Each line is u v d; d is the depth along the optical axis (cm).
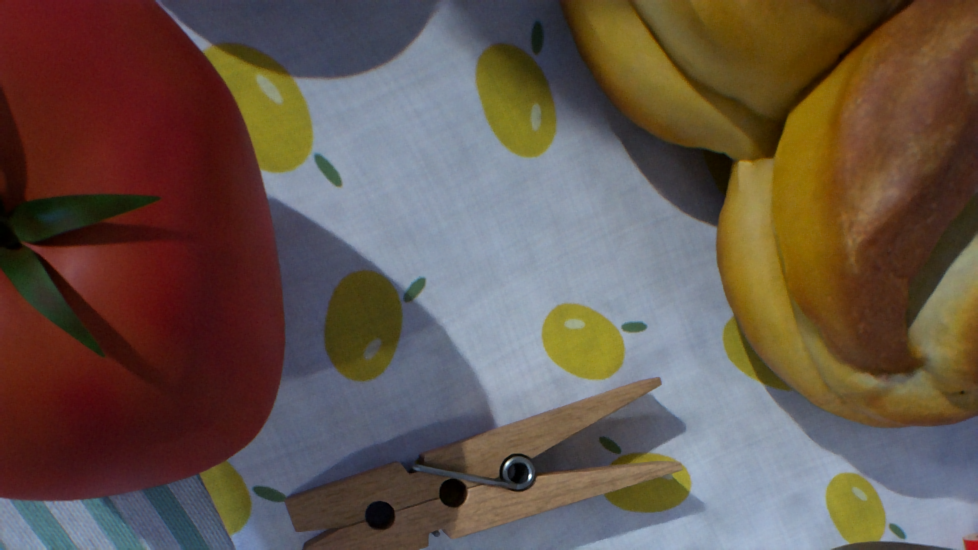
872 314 13.0
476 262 14.7
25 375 8.3
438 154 14.1
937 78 11.7
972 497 19.3
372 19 13.4
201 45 12.8
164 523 13.9
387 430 14.7
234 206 9.2
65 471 9.1
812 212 12.8
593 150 15.0
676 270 15.9
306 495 13.6
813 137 12.6
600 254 15.4
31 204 8.0
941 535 19.2
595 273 15.4
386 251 14.2
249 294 9.6
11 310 8.1
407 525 14.1
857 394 15.0
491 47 14.1
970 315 13.4
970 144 11.9
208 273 8.9
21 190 8.0
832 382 14.9
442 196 14.3
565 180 14.9
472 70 14.1
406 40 13.6
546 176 14.8
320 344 14.1
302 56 13.2
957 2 11.8
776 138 14.0
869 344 13.4
